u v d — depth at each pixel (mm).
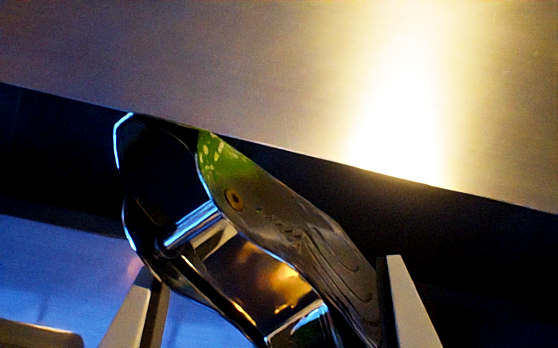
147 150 174
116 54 448
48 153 1500
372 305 192
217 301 185
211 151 174
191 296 179
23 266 1381
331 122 482
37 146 1490
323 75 463
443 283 1752
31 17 432
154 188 177
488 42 455
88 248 1364
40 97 1429
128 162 176
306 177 1564
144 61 452
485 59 462
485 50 458
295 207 188
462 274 1739
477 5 441
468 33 451
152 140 173
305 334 182
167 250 177
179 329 1491
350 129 486
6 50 443
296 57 455
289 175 1559
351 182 1576
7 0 426
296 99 471
